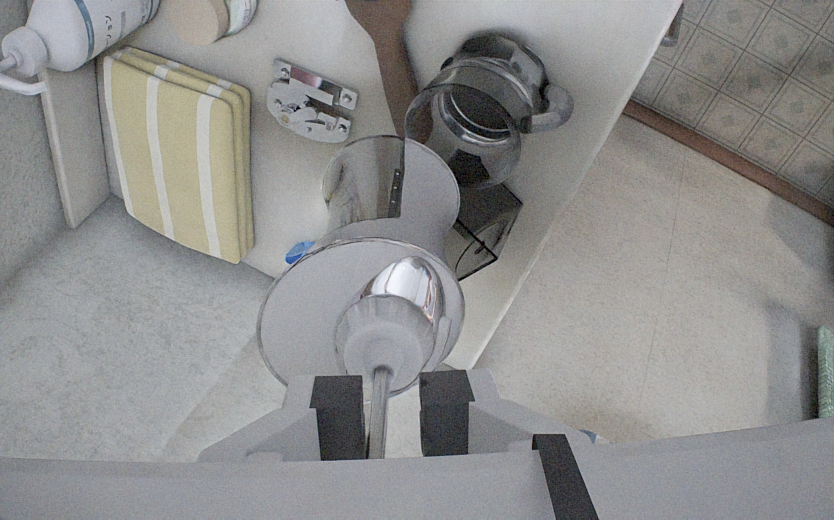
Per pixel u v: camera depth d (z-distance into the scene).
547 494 0.076
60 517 0.070
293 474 0.081
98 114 0.708
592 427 0.779
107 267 0.753
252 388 0.706
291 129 0.612
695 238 1.060
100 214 0.798
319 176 0.649
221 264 0.798
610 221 1.029
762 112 1.181
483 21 0.472
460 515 0.073
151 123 0.617
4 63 0.449
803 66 1.085
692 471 0.079
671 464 0.081
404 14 0.476
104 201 0.813
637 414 0.807
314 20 0.526
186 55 0.605
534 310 0.874
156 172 0.666
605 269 0.957
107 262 0.757
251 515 0.073
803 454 0.080
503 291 0.659
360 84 0.555
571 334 0.864
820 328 0.907
